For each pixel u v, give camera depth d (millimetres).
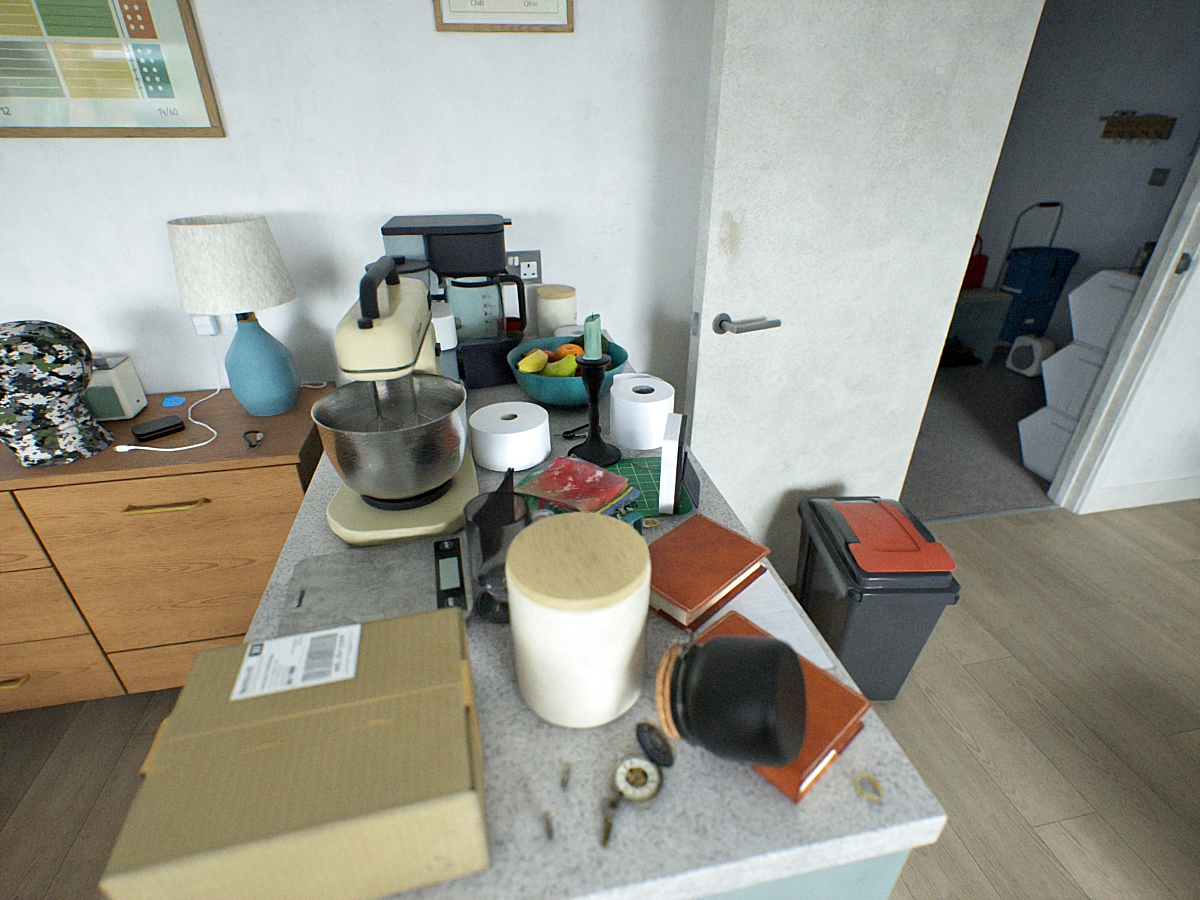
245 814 403
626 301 1673
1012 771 1492
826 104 1297
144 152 1302
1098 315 2407
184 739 452
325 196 1408
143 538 1272
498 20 1301
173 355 1512
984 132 1540
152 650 1413
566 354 1203
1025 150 3676
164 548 1292
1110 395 2266
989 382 3714
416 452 781
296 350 1564
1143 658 1803
